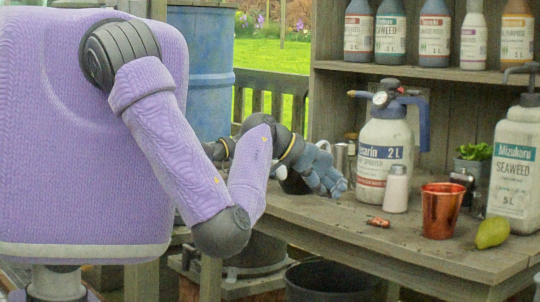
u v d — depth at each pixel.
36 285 1.282
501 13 1.725
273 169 1.276
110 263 1.171
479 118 1.766
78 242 1.126
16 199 1.087
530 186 1.187
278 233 1.595
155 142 1.034
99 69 1.071
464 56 1.665
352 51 2.014
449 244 1.204
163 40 1.206
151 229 1.178
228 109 2.900
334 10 2.138
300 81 2.920
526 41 1.532
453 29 1.870
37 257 1.107
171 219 1.207
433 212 1.240
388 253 1.242
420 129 1.517
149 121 1.038
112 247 1.148
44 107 1.107
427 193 1.251
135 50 1.071
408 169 1.537
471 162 1.600
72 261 1.137
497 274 1.018
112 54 1.058
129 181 1.162
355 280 1.903
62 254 1.117
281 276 2.271
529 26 1.535
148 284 1.851
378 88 2.108
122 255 1.160
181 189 1.018
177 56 1.215
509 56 1.549
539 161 1.184
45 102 1.108
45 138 1.106
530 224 1.180
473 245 1.182
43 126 1.106
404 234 1.293
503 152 1.256
